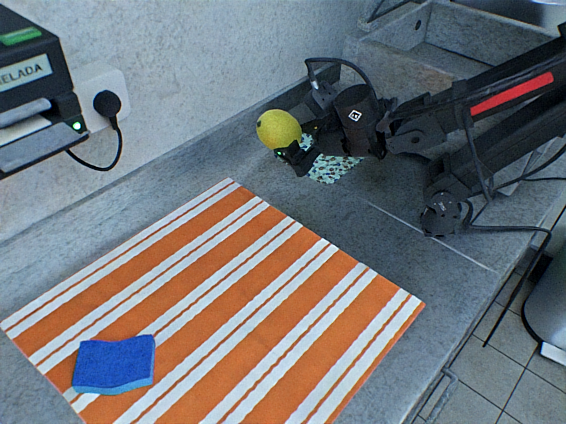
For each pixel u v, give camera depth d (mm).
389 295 773
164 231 860
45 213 795
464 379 1633
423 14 1156
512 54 1101
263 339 707
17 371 662
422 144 727
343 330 722
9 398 634
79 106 519
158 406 631
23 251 774
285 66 1106
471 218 911
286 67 1111
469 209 872
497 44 1112
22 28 474
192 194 936
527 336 1765
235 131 1046
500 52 1116
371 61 991
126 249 827
